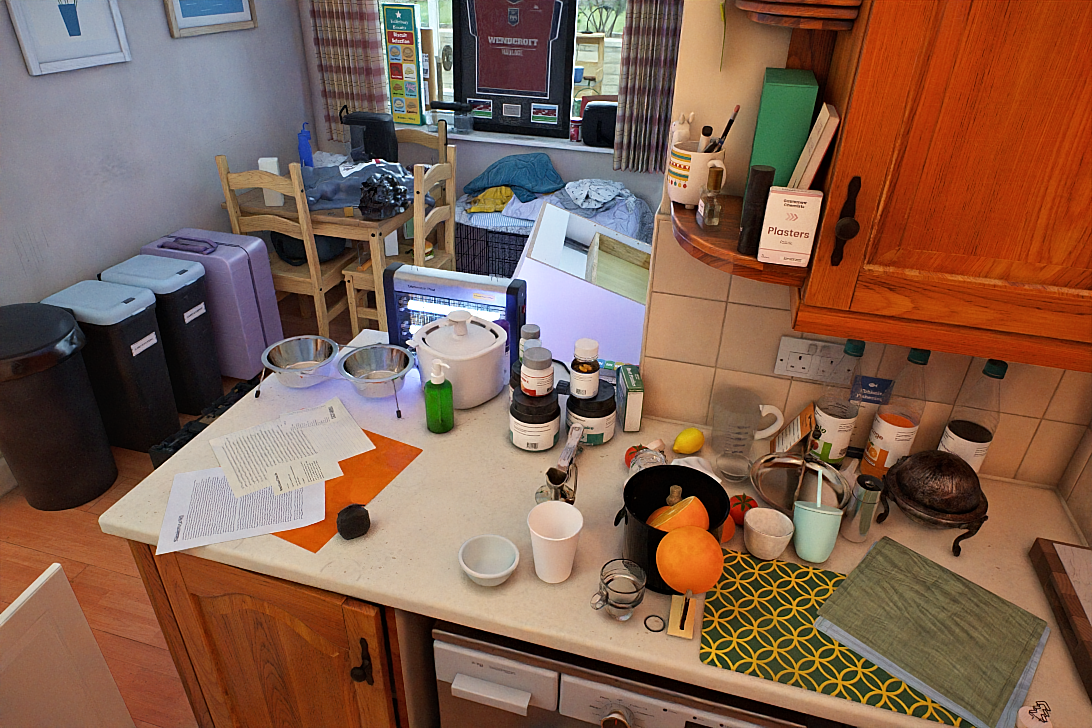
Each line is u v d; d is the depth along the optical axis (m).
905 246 0.928
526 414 1.399
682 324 1.429
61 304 2.522
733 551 1.209
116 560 2.340
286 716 1.417
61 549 2.375
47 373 2.299
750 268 1.043
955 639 1.058
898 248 0.932
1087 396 1.278
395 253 3.549
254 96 3.656
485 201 3.591
